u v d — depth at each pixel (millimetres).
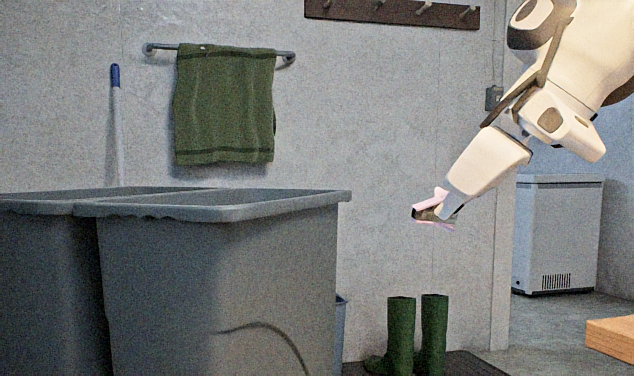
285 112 2201
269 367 927
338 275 2366
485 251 2562
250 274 837
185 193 1089
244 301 829
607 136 3697
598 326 586
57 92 1958
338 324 2045
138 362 857
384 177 2364
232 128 2063
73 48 1953
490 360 2516
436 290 2516
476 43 2401
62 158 1992
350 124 2287
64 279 902
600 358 2539
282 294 934
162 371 841
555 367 2430
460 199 648
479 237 2543
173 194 1055
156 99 2056
